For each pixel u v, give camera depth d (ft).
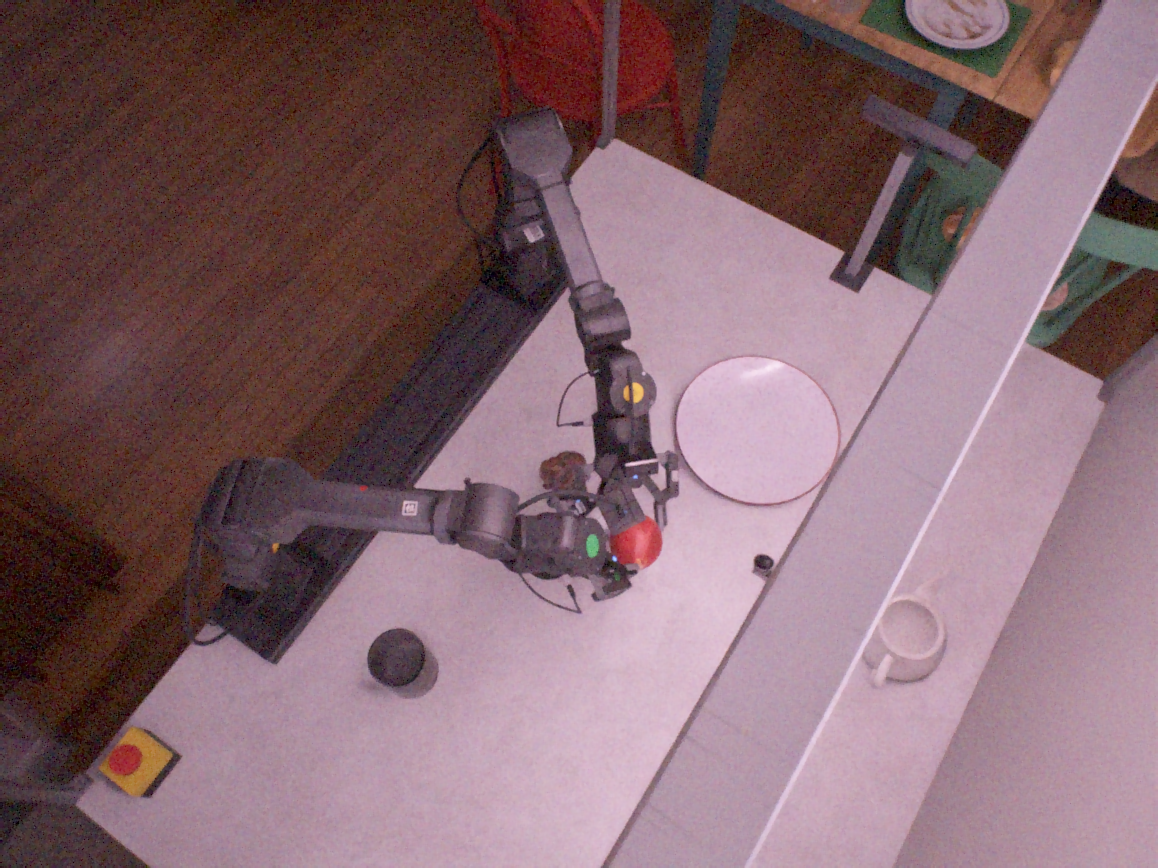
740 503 4.684
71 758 6.395
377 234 8.210
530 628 4.428
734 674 0.914
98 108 8.847
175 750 4.203
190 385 7.597
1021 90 5.624
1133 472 3.904
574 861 4.007
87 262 8.110
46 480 7.257
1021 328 1.075
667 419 4.881
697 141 7.858
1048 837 2.794
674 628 4.424
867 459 1.008
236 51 9.140
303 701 4.294
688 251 5.322
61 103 8.877
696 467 4.695
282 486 3.051
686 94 8.864
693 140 8.629
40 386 7.603
